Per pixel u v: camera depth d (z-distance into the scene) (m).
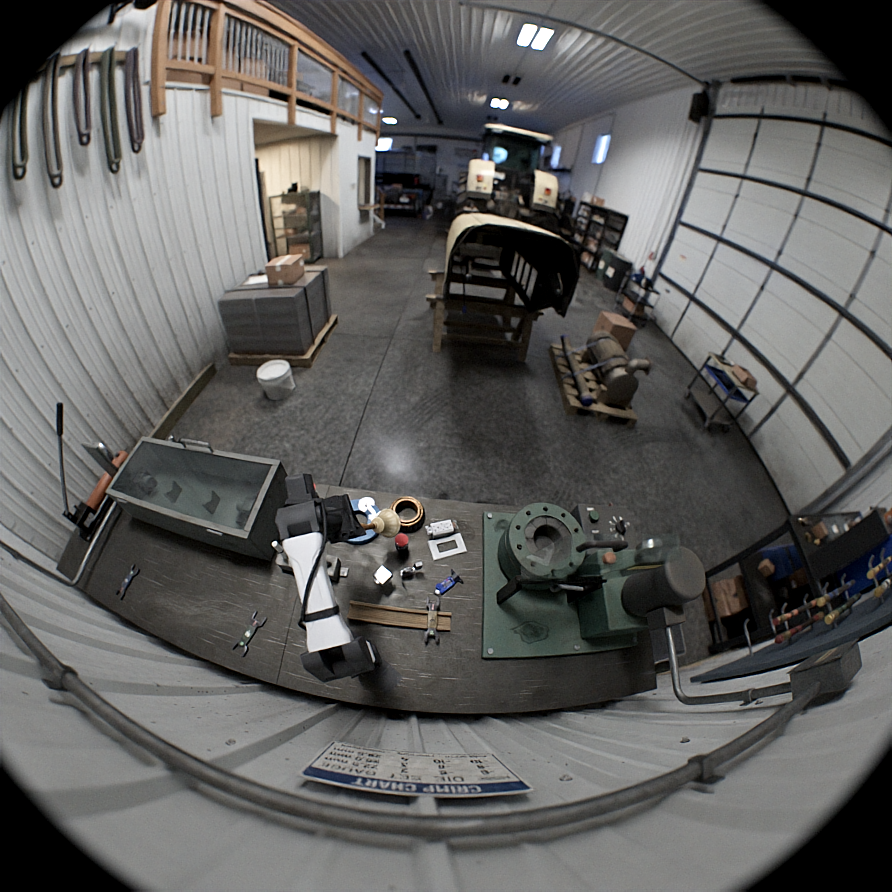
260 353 2.800
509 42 3.054
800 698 0.125
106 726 0.106
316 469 2.114
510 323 4.004
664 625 0.517
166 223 1.532
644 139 4.404
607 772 0.198
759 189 2.029
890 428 0.887
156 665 0.408
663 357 4.159
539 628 0.772
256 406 2.481
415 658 0.715
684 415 3.116
